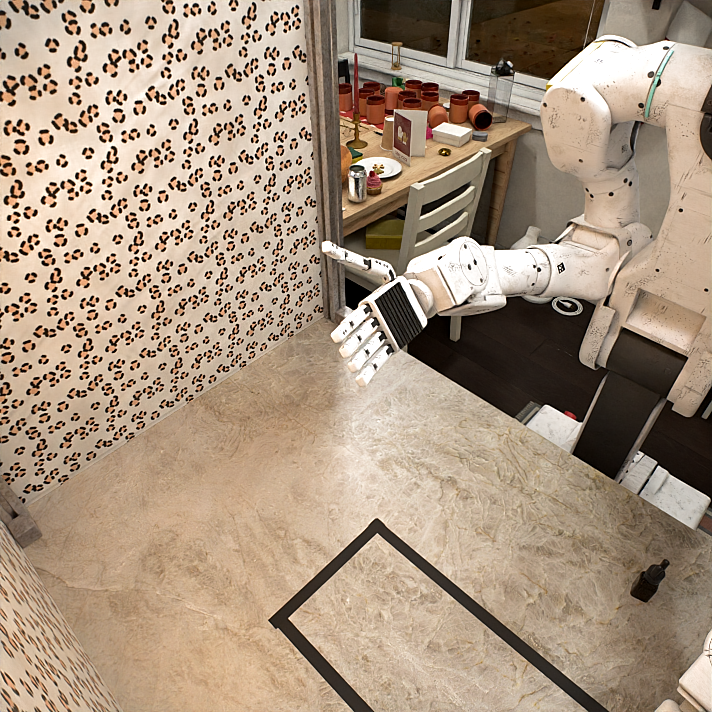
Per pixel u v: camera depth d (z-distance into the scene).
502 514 0.959
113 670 0.781
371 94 2.410
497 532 0.934
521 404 2.197
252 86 0.906
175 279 0.984
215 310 1.091
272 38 0.888
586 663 0.778
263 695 0.757
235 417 1.131
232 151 0.940
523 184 2.618
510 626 0.820
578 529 0.934
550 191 2.534
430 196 1.747
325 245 0.637
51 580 0.881
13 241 0.750
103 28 0.701
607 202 0.883
